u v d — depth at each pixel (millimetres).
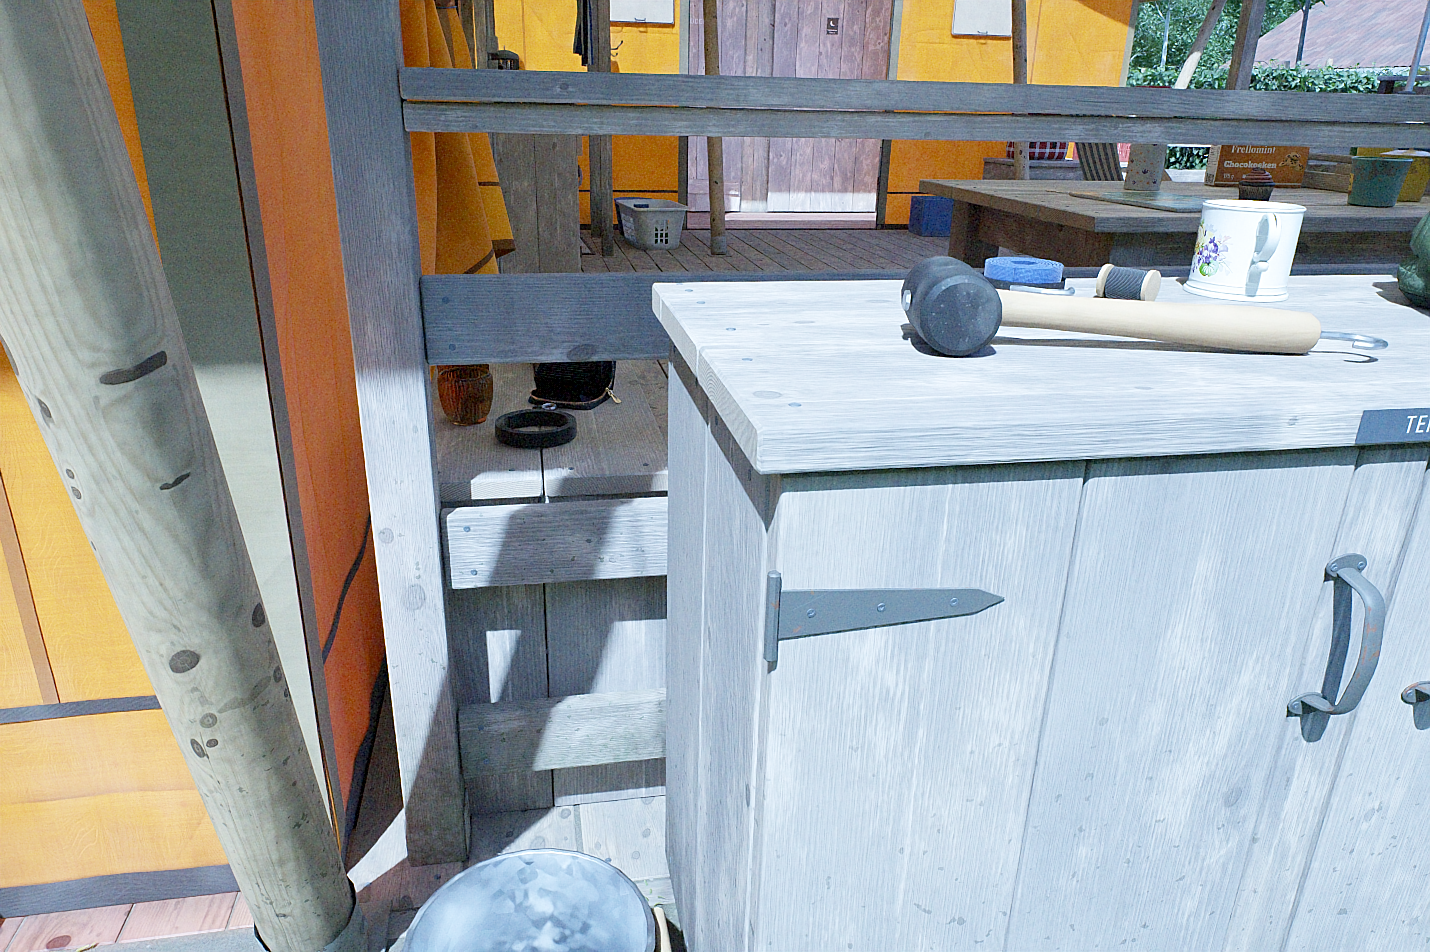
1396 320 854
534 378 1461
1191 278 960
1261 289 917
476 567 1141
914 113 1027
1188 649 666
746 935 728
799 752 635
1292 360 709
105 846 1157
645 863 1268
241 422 1004
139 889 1181
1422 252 892
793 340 733
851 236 7250
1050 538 612
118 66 875
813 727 630
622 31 6805
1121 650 655
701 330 758
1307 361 707
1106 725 676
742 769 708
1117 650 654
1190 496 620
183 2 865
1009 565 613
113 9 859
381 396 1029
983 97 1022
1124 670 662
